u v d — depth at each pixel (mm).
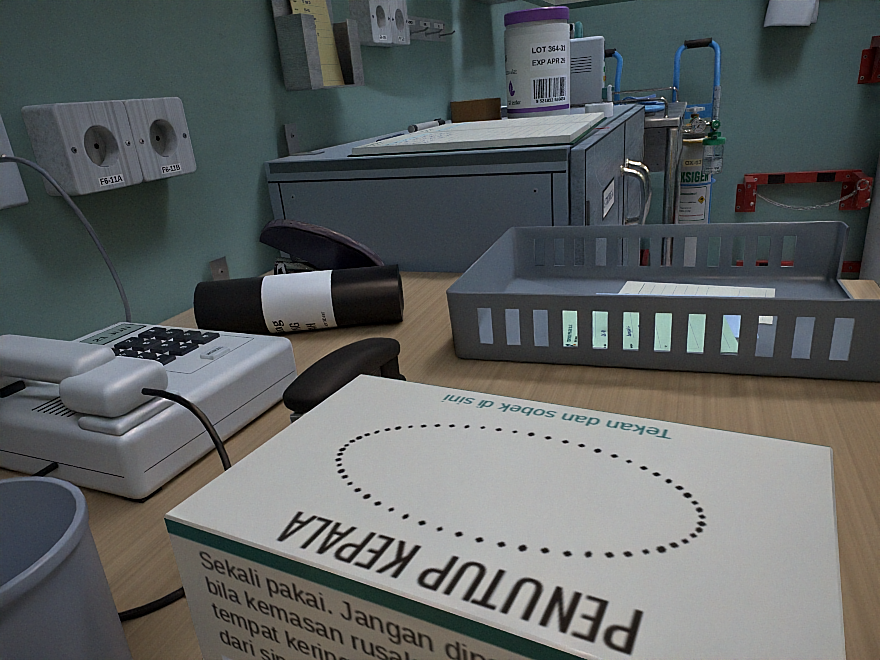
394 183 855
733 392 477
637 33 2583
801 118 2495
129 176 665
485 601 172
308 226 725
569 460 231
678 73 2424
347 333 664
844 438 410
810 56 2417
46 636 209
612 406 472
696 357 505
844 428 420
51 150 604
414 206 857
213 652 239
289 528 208
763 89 2504
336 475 235
